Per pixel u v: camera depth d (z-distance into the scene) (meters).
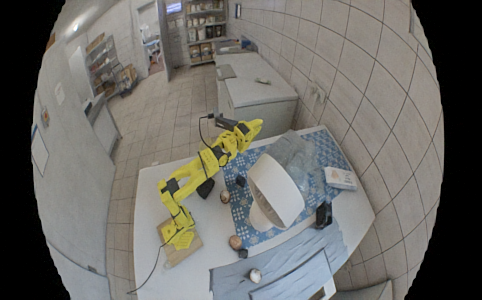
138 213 0.458
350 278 0.521
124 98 2.831
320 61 0.782
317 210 0.483
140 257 0.348
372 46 0.334
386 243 0.284
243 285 0.344
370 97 0.446
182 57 3.595
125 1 1.671
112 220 1.057
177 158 1.715
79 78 1.290
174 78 3.221
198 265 0.379
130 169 1.549
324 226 0.417
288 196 0.284
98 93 2.530
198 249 0.410
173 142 1.880
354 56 0.485
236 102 0.962
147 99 2.656
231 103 1.046
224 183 0.582
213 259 0.397
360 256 0.486
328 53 0.685
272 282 0.342
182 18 2.847
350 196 0.515
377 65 0.342
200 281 0.344
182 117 2.221
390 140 0.340
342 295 0.489
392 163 0.329
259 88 1.097
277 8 1.071
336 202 0.508
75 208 0.476
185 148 1.820
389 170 0.350
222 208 0.515
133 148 1.782
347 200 0.505
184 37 3.234
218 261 0.394
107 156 1.323
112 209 1.142
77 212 0.494
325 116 0.859
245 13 1.893
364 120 0.519
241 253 0.404
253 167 0.362
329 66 0.712
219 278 0.356
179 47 3.367
